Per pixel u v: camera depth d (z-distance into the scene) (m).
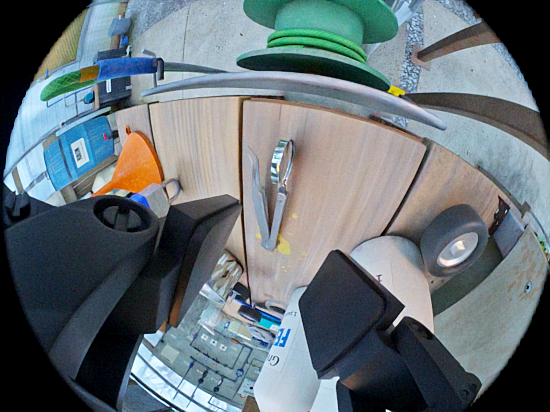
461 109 0.173
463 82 0.326
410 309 0.072
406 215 0.118
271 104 0.110
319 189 0.137
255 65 0.279
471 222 0.056
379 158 0.104
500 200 0.058
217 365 1.474
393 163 0.101
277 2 0.154
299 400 0.094
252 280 0.286
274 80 0.147
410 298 0.079
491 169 0.452
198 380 1.145
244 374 1.436
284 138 0.103
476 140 0.454
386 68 0.534
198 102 0.126
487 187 0.066
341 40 0.176
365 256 0.130
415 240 0.127
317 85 0.138
